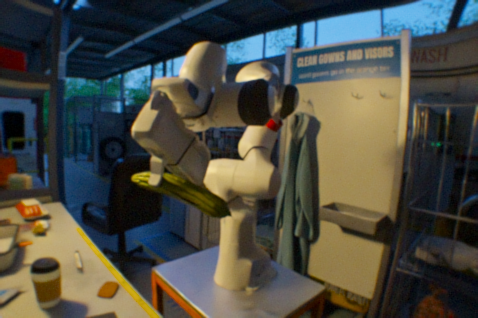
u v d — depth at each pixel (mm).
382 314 1198
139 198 2197
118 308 585
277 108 909
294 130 1572
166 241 3050
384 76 1308
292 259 1609
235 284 800
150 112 390
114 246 2839
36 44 1624
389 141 1315
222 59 529
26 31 1449
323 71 1549
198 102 457
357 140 1433
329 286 1620
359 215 1441
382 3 3330
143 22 5372
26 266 704
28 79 1191
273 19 4682
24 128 4147
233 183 779
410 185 1114
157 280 883
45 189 1315
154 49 7410
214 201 391
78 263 742
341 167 1505
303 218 1580
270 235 2229
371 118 1373
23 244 710
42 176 1740
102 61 8492
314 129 1611
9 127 4085
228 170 791
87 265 763
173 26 5312
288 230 1599
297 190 1586
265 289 811
